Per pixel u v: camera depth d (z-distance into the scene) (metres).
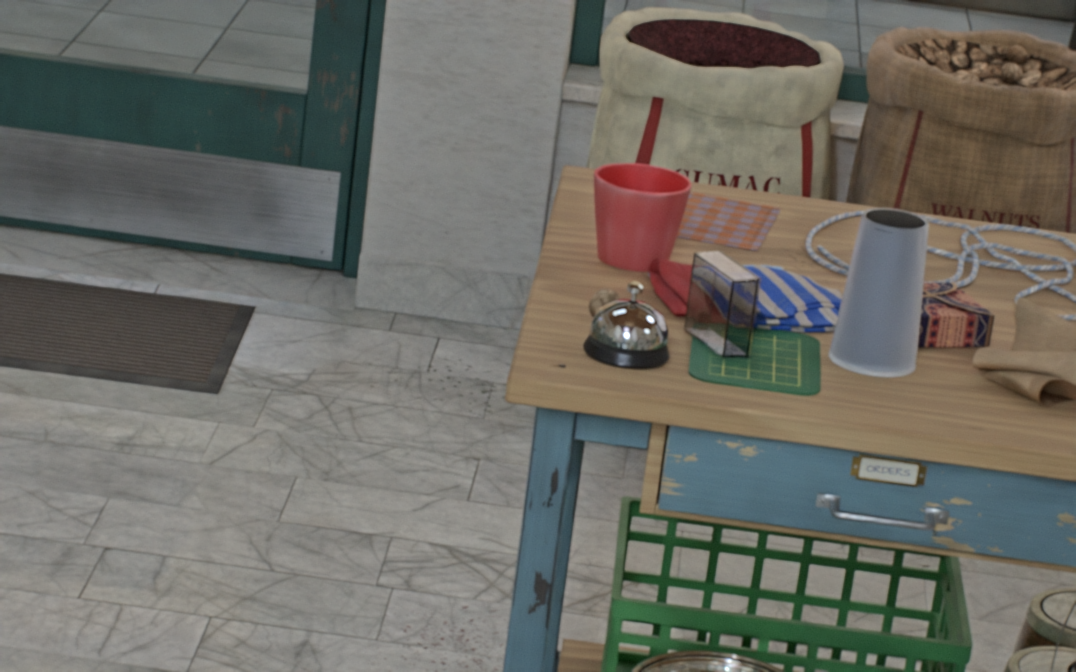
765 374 3.100
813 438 3.012
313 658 4.196
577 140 5.455
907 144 4.960
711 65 5.112
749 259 3.455
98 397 4.993
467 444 4.992
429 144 5.447
